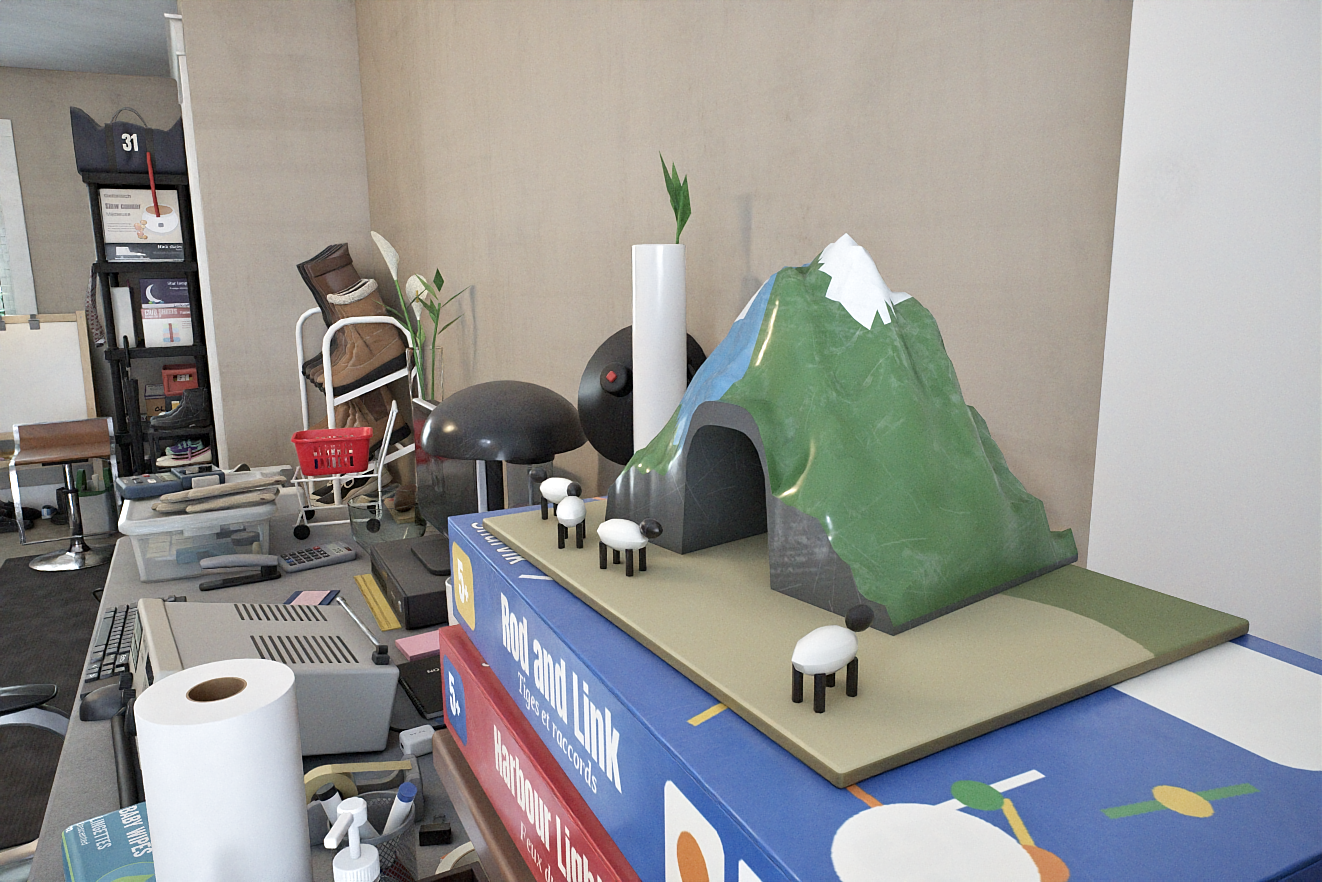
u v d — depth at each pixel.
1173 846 0.252
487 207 1.931
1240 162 0.535
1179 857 0.247
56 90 4.921
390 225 2.860
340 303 2.484
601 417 1.160
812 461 0.416
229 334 3.021
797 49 0.931
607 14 1.321
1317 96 0.496
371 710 1.154
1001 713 0.314
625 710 0.340
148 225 4.616
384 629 1.570
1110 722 0.319
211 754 0.702
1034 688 0.330
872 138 0.844
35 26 4.017
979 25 0.721
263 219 3.011
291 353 3.118
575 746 0.397
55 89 4.918
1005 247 0.719
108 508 4.683
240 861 0.725
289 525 2.213
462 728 0.566
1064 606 0.407
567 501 0.498
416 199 2.508
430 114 2.283
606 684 0.355
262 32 2.920
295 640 1.196
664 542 0.495
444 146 2.193
